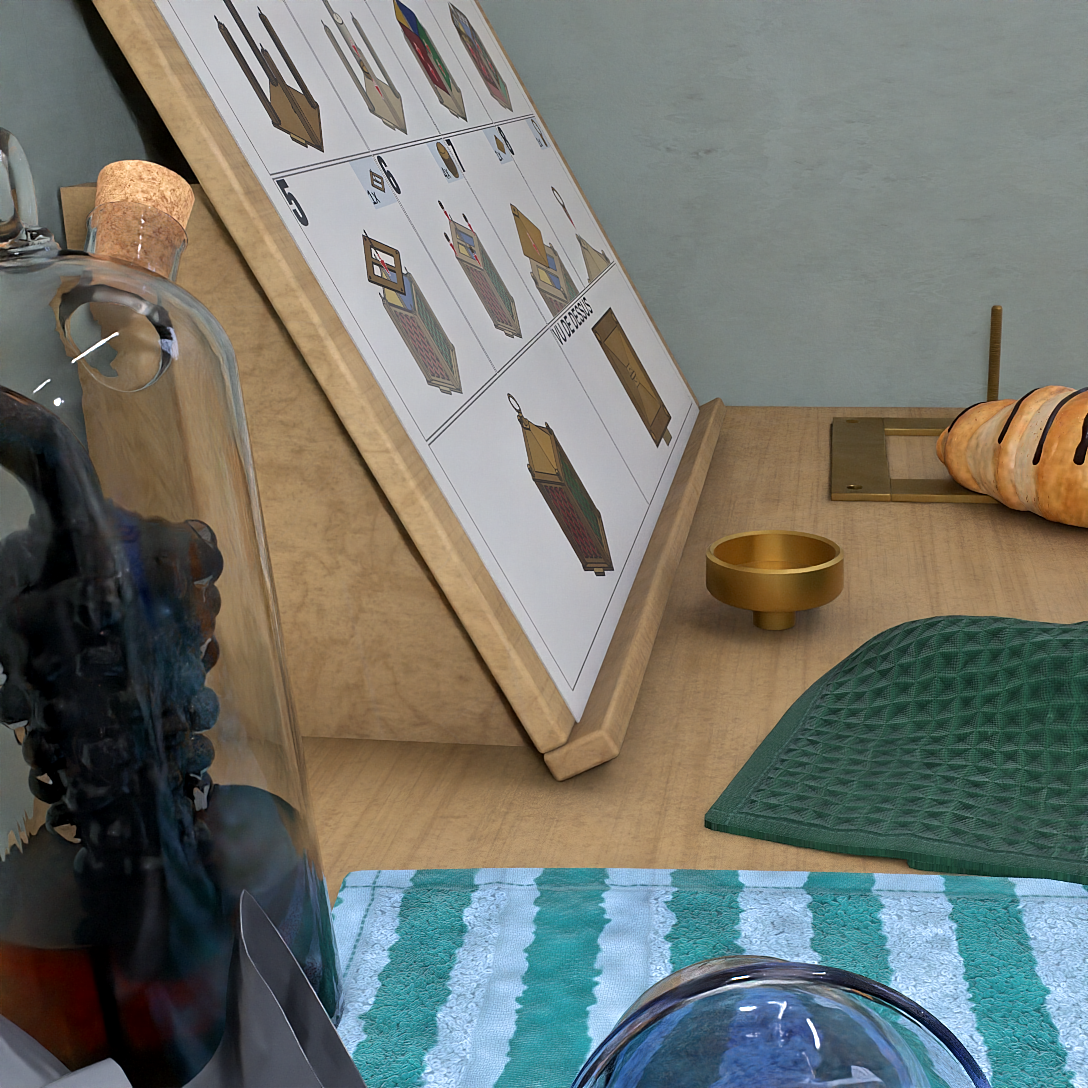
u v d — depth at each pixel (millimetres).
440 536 438
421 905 391
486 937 376
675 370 847
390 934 379
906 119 897
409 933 379
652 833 431
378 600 482
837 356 945
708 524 708
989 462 697
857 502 733
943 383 938
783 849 419
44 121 479
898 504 727
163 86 413
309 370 463
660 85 916
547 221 731
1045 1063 321
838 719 488
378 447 433
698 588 625
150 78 413
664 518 657
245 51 468
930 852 405
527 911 387
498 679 448
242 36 471
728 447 842
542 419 574
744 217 930
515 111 779
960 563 642
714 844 423
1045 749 444
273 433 471
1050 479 667
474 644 480
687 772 466
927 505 724
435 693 488
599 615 529
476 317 558
